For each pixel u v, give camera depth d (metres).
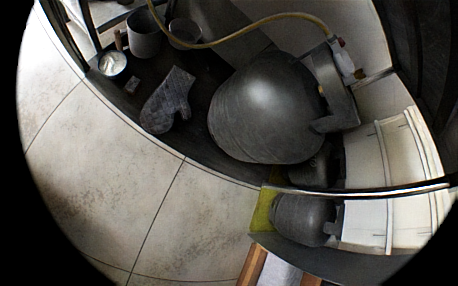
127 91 0.333
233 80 0.345
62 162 0.161
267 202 0.700
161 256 0.238
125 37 0.380
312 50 0.263
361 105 0.721
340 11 0.411
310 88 0.297
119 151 0.355
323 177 0.623
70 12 0.165
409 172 0.260
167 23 0.541
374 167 0.418
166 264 0.224
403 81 0.318
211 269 0.305
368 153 0.488
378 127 0.507
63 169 0.154
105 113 0.361
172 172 0.470
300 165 0.759
